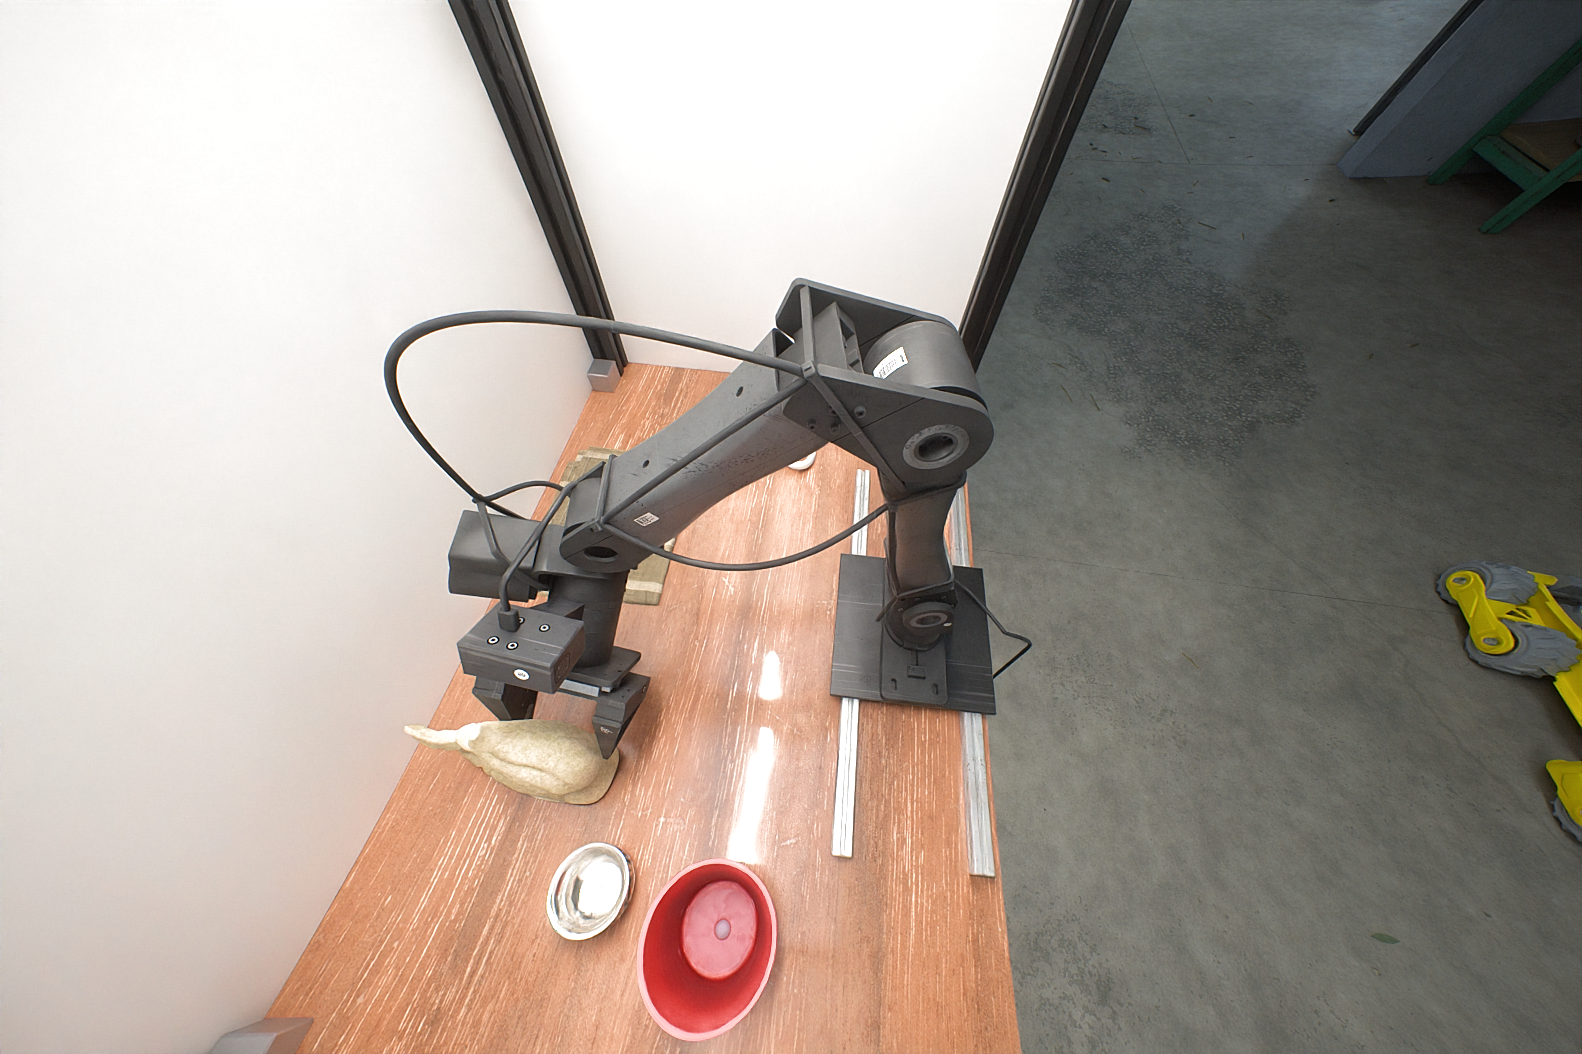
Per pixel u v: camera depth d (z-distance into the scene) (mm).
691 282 769
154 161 332
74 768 327
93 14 316
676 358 891
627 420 835
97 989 361
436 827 528
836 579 691
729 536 723
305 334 409
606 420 834
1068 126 540
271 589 404
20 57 295
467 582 403
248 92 373
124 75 323
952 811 547
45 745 316
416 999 464
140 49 330
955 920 499
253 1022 454
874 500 765
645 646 633
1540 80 2542
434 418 536
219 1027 431
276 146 387
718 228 699
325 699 457
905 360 285
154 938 379
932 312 766
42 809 321
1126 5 475
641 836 527
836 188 643
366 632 486
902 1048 453
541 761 459
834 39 535
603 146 636
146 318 329
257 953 444
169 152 338
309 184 407
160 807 365
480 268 582
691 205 679
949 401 261
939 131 585
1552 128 2617
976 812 529
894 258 706
